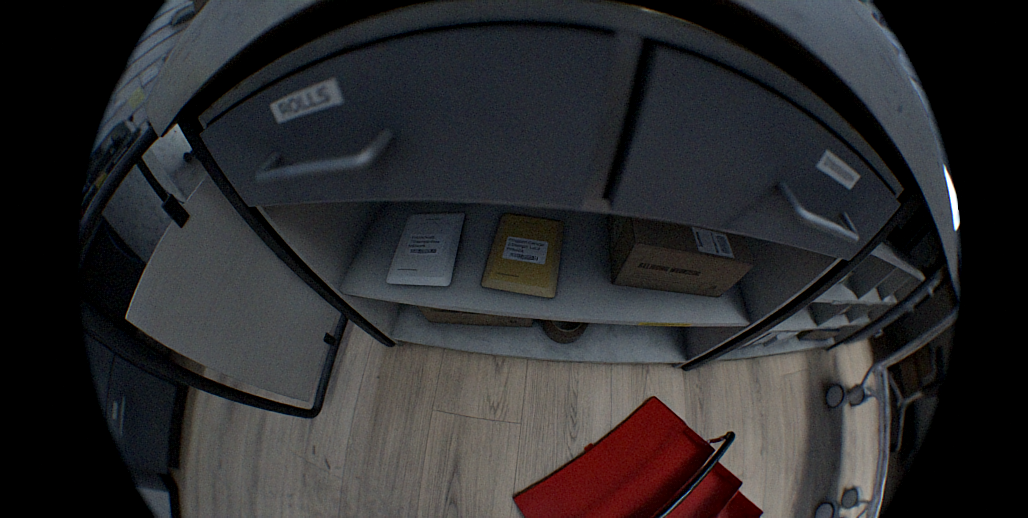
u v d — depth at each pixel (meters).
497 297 0.433
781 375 0.609
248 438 0.469
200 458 0.323
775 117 0.094
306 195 0.198
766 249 0.362
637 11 0.084
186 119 0.095
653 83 0.105
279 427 0.526
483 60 0.108
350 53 0.098
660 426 0.551
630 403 0.631
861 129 0.116
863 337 0.483
